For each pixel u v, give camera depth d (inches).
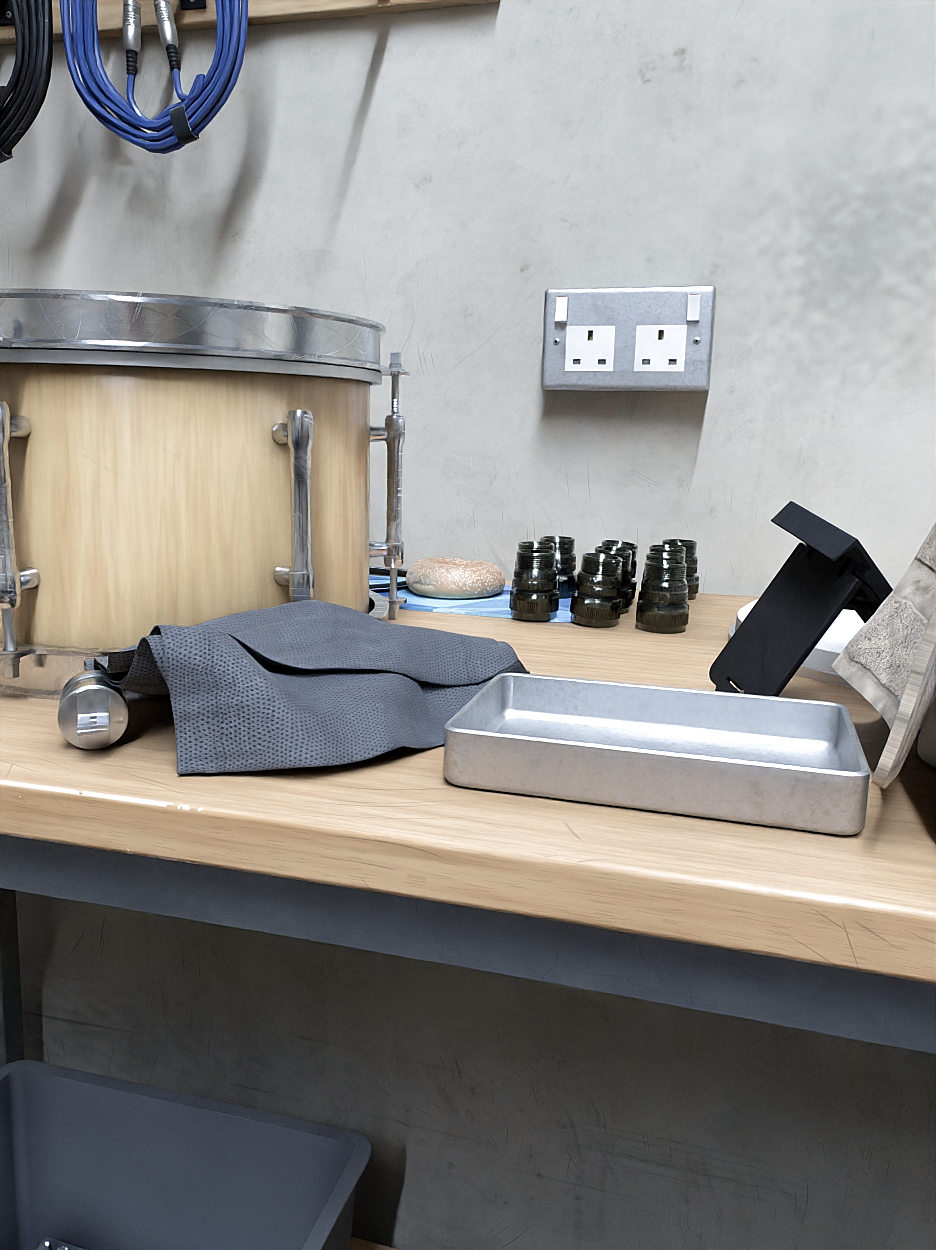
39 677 20.19
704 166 33.57
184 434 19.68
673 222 34.13
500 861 13.43
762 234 33.43
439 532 38.44
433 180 36.15
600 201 34.67
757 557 35.29
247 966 44.54
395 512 25.80
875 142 32.07
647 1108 40.26
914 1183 37.73
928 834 14.32
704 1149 39.88
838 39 31.87
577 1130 41.33
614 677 22.88
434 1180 43.72
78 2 34.74
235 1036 45.39
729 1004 14.41
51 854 17.40
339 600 22.90
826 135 32.41
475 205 35.89
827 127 32.37
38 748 17.11
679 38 33.12
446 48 35.23
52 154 40.20
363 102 36.37
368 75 36.15
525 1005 40.99
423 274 36.85
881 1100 37.52
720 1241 40.38
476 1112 42.53
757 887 12.55
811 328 33.51
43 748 17.12
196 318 19.14
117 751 17.03
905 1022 13.74
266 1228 37.12
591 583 28.38
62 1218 39.73
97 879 17.21
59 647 19.96
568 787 15.05
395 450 25.50
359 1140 35.81
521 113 34.90
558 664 24.02
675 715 18.26
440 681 19.22
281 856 14.39
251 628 20.02
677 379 33.43
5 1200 39.27
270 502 20.82
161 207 39.29
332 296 37.97
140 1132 38.22
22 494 19.81
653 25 33.27
